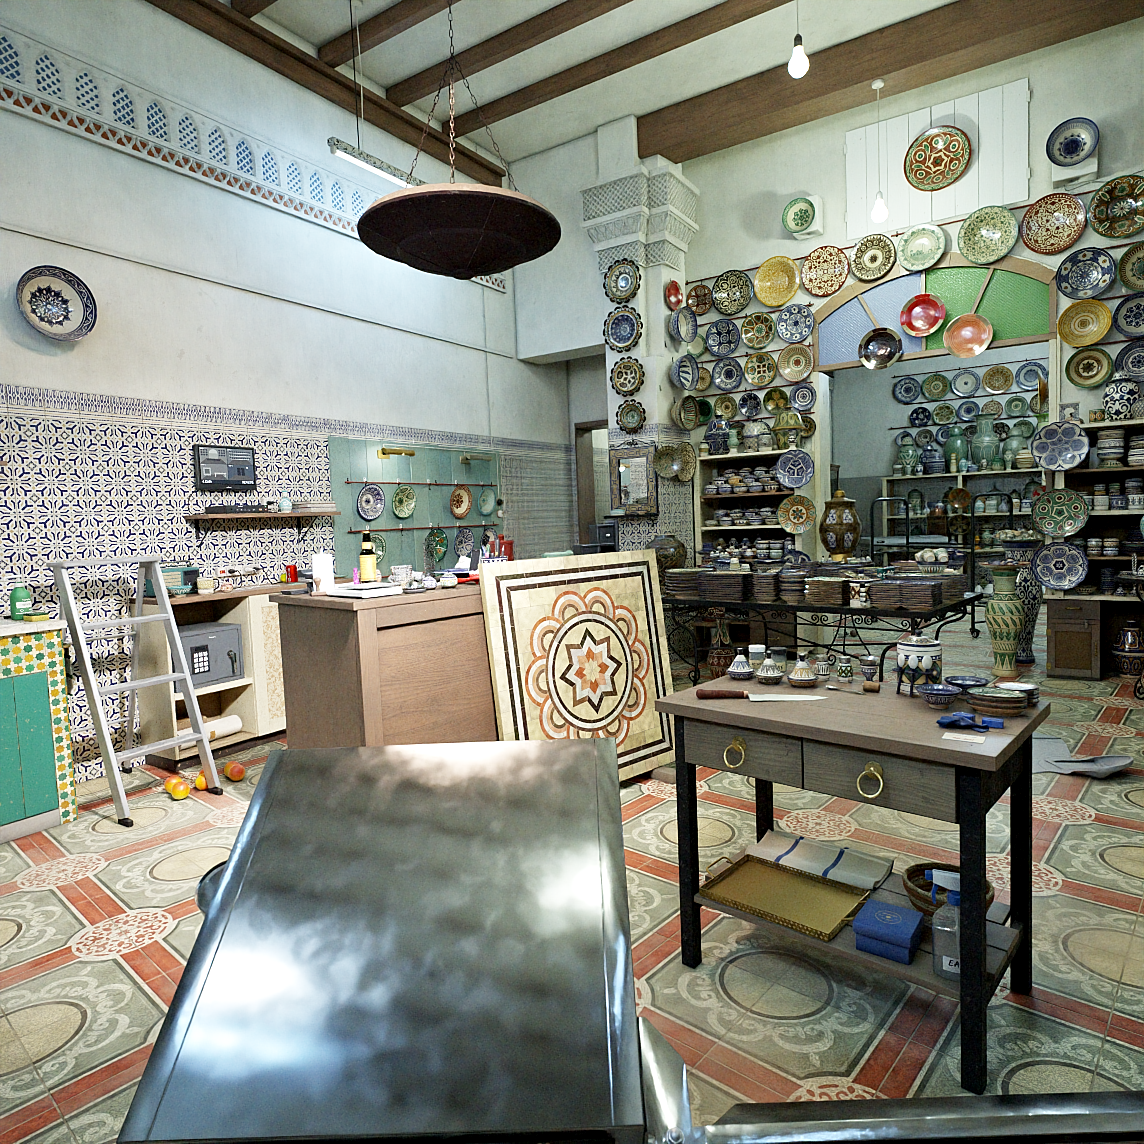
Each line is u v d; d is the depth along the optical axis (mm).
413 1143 746
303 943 885
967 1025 1527
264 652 4168
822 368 6024
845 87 5038
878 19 4803
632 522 6087
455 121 5754
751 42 4986
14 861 2821
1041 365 9594
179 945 2200
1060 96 5059
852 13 4734
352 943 883
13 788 3019
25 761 3053
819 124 5900
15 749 3024
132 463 3893
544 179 6356
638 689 3403
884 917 1711
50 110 3566
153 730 3857
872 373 10783
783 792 3197
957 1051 1650
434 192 2889
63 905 2468
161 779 3696
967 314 5401
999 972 1624
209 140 4234
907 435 10360
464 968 855
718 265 6432
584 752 1098
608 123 5927
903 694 1910
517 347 6645
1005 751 1474
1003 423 9871
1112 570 4858
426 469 5671
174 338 4083
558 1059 777
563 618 3153
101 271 3771
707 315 6520
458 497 5927
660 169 5717
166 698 3764
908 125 5565
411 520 5540
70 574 3650
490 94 5470
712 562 4893
